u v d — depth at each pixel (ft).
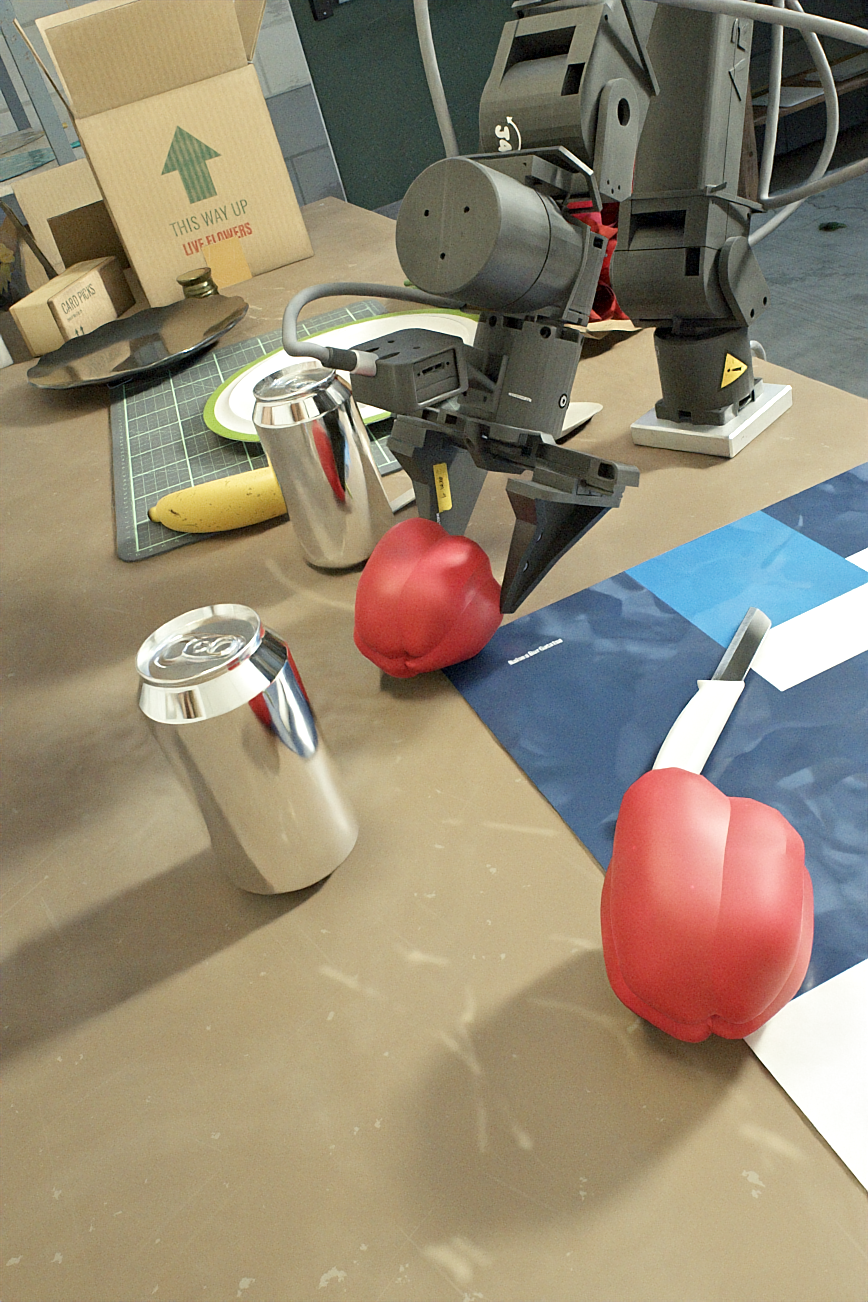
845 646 1.806
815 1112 1.194
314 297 1.847
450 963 1.484
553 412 1.936
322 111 13.046
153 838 1.850
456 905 1.565
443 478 2.110
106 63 4.097
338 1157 1.294
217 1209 1.279
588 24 1.773
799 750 1.640
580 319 1.910
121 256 5.449
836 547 2.038
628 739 1.753
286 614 2.342
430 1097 1.328
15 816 1.996
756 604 1.957
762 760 1.643
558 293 1.841
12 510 3.212
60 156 7.105
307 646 2.218
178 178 4.435
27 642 2.527
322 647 2.202
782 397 2.495
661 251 2.218
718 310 2.250
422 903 1.584
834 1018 1.278
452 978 1.463
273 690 1.479
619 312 3.030
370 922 1.579
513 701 1.904
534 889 1.554
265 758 1.502
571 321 1.889
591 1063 1.312
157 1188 1.320
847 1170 1.141
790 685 1.762
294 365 2.340
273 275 4.652
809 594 1.943
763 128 14.792
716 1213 1.139
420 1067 1.365
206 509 2.644
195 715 1.444
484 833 1.668
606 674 1.901
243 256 4.652
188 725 1.451
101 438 3.527
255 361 3.541
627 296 2.296
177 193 4.459
